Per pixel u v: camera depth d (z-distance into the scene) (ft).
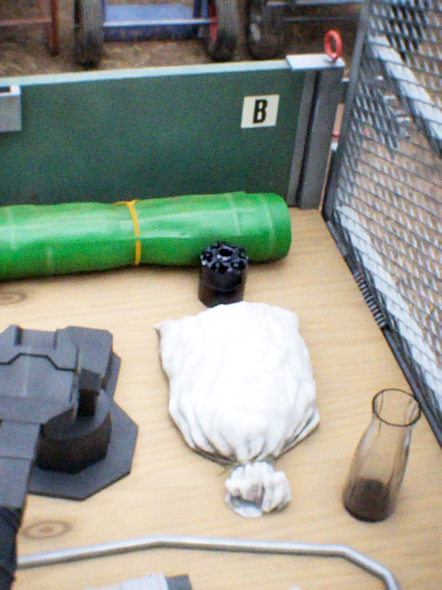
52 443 4.718
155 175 6.134
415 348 5.552
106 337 5.324
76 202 6.114
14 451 3.410
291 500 4.883
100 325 5.639
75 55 11.213
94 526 4.676
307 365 5.325
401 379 5.533
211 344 5.194
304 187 6.427
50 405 3.610
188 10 12.148
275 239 5.926
